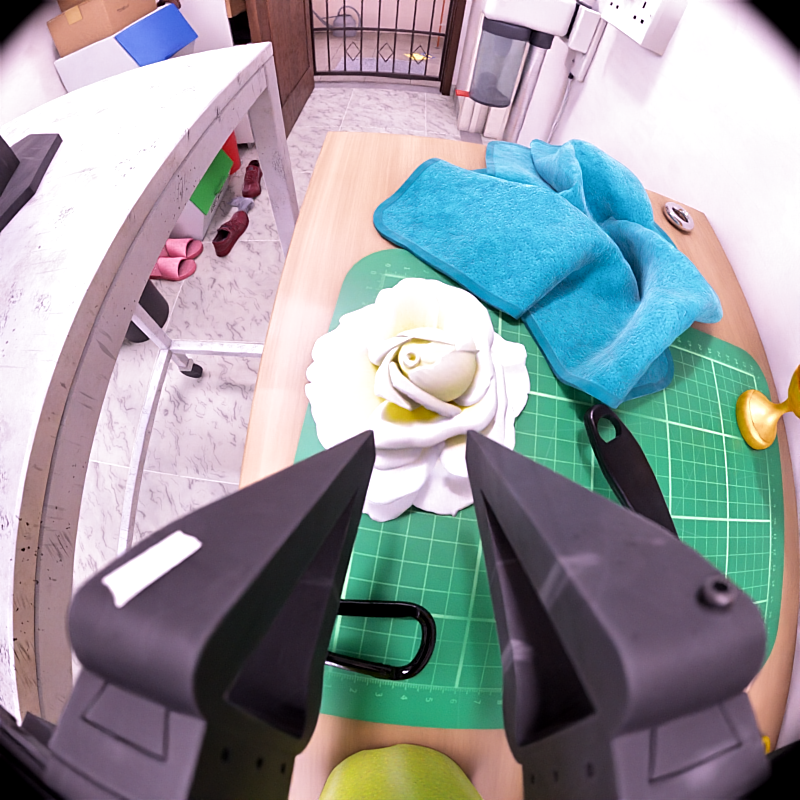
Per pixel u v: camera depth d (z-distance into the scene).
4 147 0.136
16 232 0.141
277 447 0.148
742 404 0.161
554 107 0.546
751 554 0.137
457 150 0.227
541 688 0.050
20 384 0.109
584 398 0.162
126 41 0.472
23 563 0.091
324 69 1.863
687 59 0.202
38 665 0.084
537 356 0.167
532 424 0.155
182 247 1.162
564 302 0.177
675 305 0.133
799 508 0.152
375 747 0.107
